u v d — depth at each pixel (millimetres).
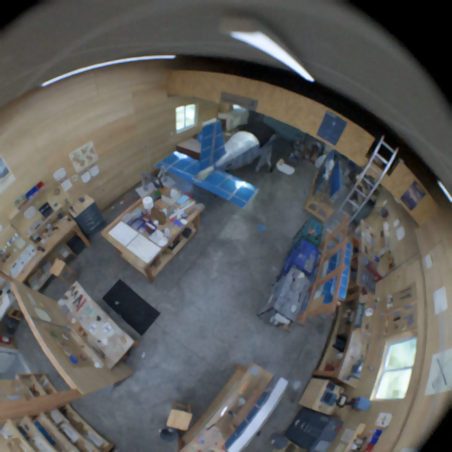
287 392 2516
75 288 2588
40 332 1349
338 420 1389
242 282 3680
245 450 1904
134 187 5024
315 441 1273
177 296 3483
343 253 2131
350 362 1972
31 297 1750
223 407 1827
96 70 1792
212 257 3951
